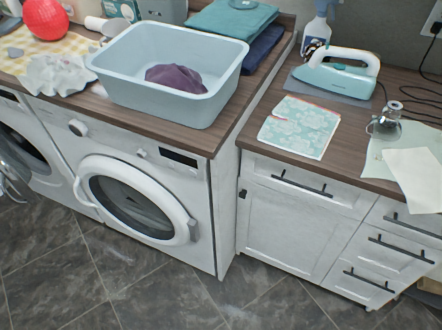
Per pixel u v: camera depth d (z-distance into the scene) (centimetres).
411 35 109.0
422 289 141.7
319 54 100.5
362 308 148.3
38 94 94.6
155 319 145.0
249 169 104.4
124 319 144.9
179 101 75.7
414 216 88.4
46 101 100.5
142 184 105.1
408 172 84.5
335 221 104.6
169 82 83.9
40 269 160.1
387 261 109.6
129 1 113.3
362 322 144.4
